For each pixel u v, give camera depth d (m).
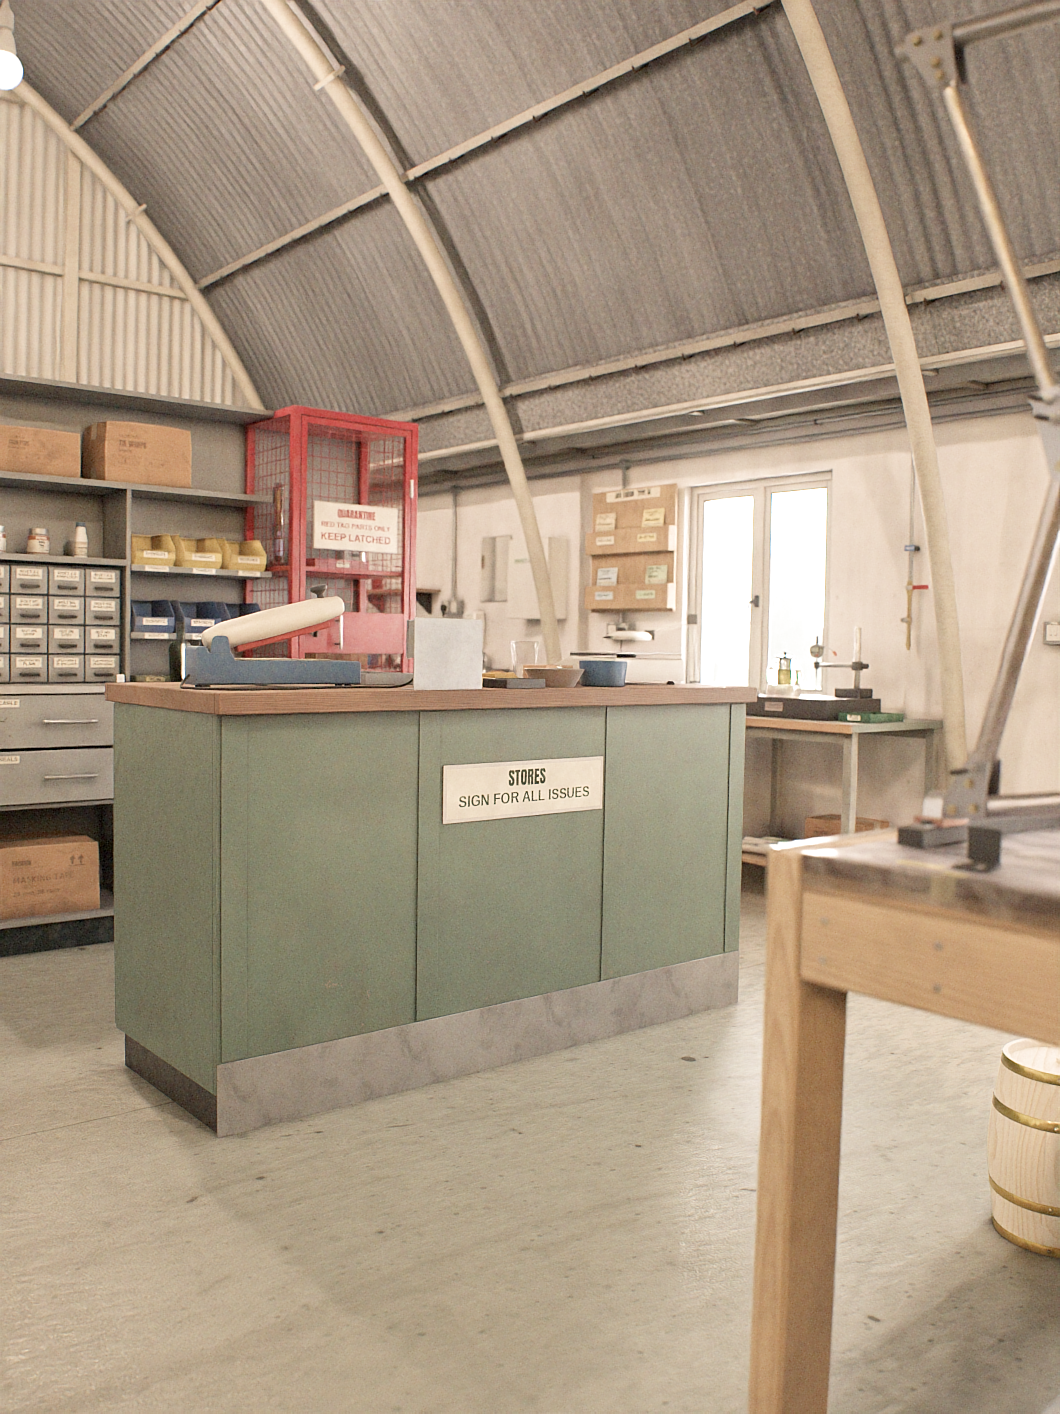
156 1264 2.002
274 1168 2.396
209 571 4.498
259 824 2.572
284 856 2.614
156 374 7.748
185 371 7.884
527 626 7.194
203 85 6.357
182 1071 2.668
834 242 4.647
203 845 2.557
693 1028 3.355
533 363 6.173
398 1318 1.859
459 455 7.030
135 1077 2.880
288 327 7.478
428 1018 2.881
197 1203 2.232
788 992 1.242
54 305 7.317
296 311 7.330
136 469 4.309
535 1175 2.392
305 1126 2.614
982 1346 1.791
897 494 5.235
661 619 6.346
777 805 5.669
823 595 5.619
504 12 4.922
